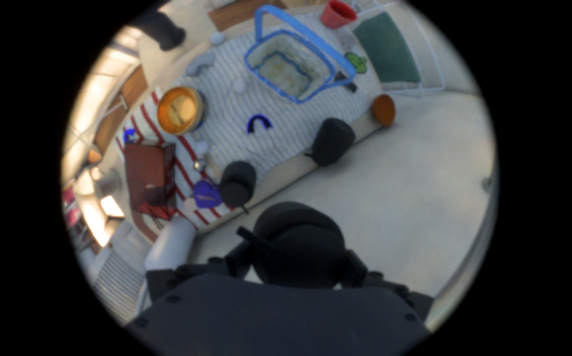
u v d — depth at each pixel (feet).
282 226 0.383
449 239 0.319
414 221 0.551
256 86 1.170
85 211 1.373
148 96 0.938
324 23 0.905
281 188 1.606
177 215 1.499
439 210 0.466
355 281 0.241
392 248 0.536
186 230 1.403
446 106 0.938
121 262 1.080
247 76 1.116
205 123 1.210
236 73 1.084
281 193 1.567
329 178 1.331
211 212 1.561
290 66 1.115
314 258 0.303
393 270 0.446
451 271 0.207
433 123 0.952
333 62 1.161
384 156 1.115
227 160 1.384
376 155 1.194
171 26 0.615
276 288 0.168
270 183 1.561
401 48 0.820
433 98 1.288
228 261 0.274
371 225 0.723
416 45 1.089
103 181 0.843
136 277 1.196
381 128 1.528
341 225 0.853
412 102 1.607
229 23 2.419
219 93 1.130
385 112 1.413
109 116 2.403
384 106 1.383
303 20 0.903
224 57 0.990
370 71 1.231
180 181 1.362
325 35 1.011
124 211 1.308
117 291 0.643
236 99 1.185
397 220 0.633
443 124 0.824
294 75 1.167
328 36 1.018
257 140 1.368
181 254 1.131
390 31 0.734
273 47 0.916
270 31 0.938
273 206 0.585
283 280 0.289
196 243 1.600
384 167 1.016
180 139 1.208
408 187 0.733
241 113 1.244
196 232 1.637
